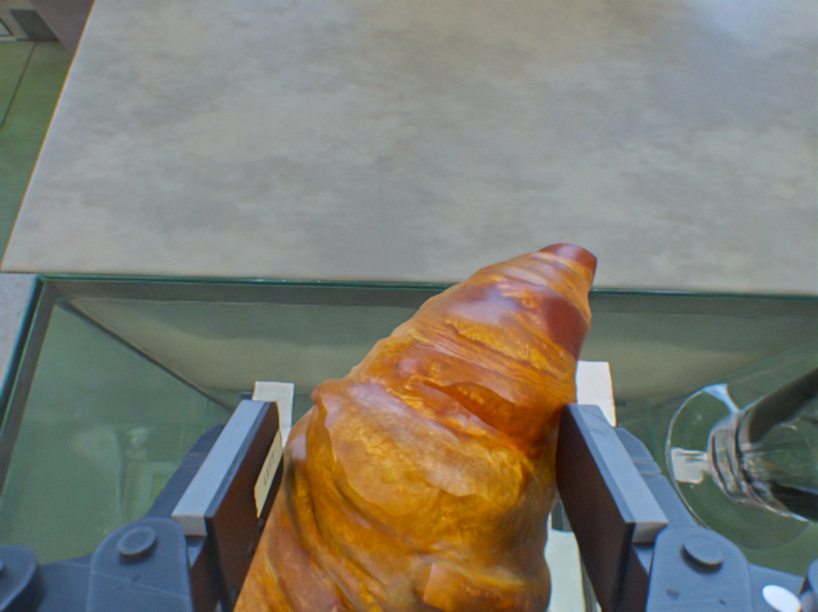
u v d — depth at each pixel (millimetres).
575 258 134
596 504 90
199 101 281
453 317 116
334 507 103
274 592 115
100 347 1140
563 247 136
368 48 301
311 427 110
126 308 282
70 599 69
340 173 267
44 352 1130
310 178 265
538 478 111
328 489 103
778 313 278
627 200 269
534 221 262
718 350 343
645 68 306
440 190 266
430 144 277
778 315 281
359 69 295
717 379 410
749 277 255
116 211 253
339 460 101
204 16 305
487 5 320
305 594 111
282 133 275
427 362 110
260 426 102
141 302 273
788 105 300
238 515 89
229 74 289
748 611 62
